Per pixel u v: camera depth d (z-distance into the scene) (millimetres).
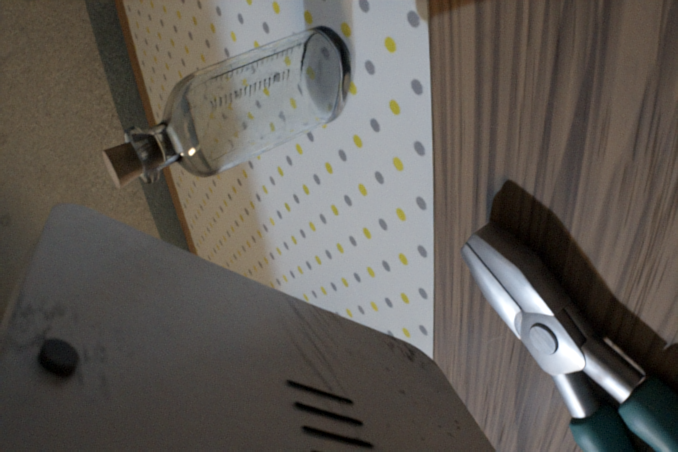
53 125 476
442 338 256
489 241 177
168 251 92
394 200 234
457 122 183
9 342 51
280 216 343
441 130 192
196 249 573
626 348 164
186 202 518
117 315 68
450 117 185
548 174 161
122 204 560
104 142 517
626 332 161
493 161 178
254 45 269
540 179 165
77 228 80
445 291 236
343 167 255
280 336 89
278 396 74
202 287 88
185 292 84
